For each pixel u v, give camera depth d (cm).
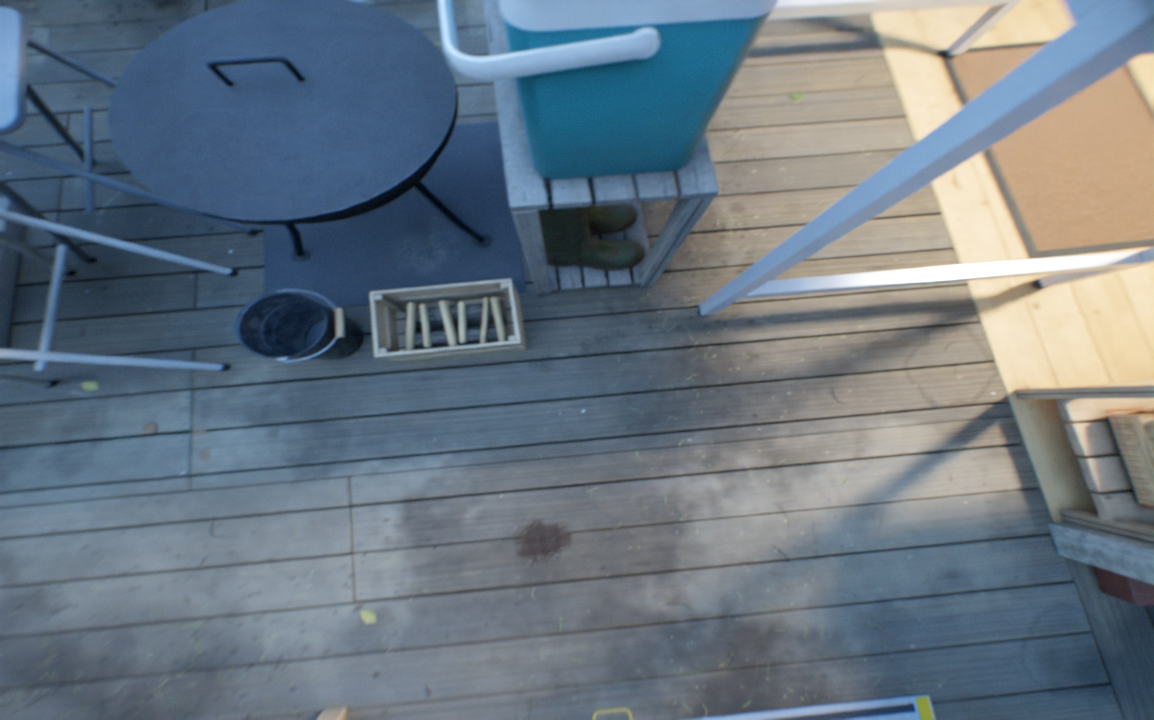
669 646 94.7
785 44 128.6
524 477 102.0
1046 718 92.3
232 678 92.7
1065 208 117.3
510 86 64.3
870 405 106.1
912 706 92.1
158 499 100.3
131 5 129.8
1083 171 119.7
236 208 67.8
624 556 98.5
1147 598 91.5
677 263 113.6
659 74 42.1
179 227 114.7
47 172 117.9
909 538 99.7
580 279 106.1
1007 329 110.5
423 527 99.5
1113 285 113.2
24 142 119.7
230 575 97.0
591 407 105.5
